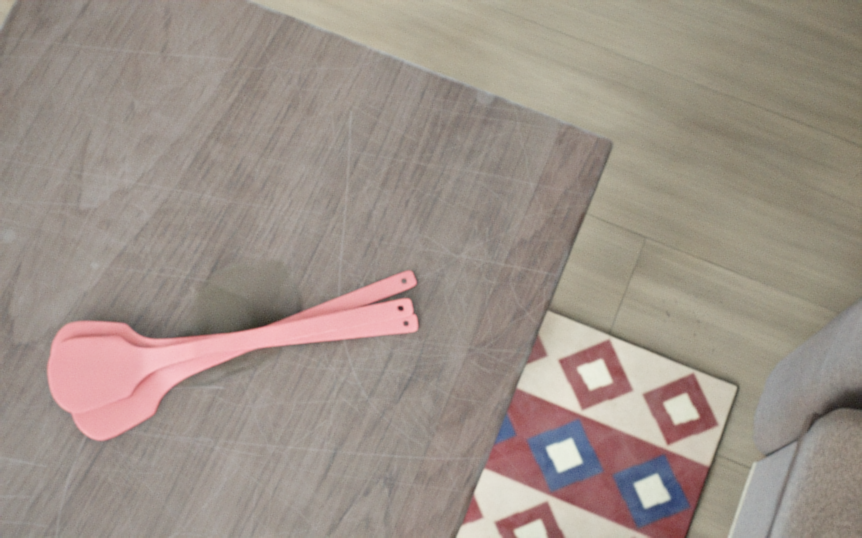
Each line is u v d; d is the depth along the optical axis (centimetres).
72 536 67.0
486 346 70.4
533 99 136.6
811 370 101.7
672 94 137.0
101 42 75.5
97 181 72.9
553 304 129.9
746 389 127.6
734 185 134.0
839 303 130.4
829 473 85.8
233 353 69.5
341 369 69.9
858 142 135.6
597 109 136.4
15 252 71.6
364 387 69.6
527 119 74.4
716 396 126.8
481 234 72.3
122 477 68.0
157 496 67.7
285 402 69.3
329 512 67.6
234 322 70.5
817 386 99.0
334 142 73.8
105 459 68.2
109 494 67.7
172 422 68.9
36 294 70.9
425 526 67.4
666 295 130.4
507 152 73.8
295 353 70.1
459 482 68.1
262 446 68.6
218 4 76.4
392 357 70.1
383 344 70.3
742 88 137.3
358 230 72.3
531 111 74.6
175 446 68.5
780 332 129.4
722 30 139.4
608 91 137.0
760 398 118.4
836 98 137.1
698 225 132.7
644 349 128.7
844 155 135.2
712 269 131.3
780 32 139.4
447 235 72.2
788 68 138.1
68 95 74.5
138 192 72.8
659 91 137.1
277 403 69.3
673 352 128.6
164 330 70.4
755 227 132.7
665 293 130.4
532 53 138.2
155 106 74.4
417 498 67.8
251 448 68.5
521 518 123.0
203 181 73.0
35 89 74.6
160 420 68.9
